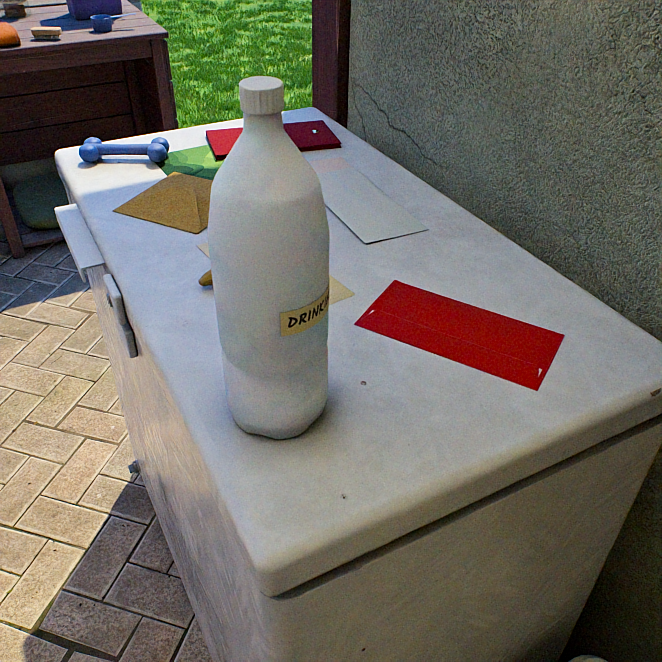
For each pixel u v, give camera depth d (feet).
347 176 3.563
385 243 3.010
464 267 2.854
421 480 1.923
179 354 2.366
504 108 3.314
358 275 2.794
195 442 2.077
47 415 5.996
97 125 9.425
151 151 3.608
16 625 4.441
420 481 1.920
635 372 2.315
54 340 6.860
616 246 2.931
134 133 9.739
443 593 2.332
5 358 6.622
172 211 3.188
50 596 4.603
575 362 2.355
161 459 3.355
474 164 3.638
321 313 1.820
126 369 3.695
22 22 7.717
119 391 4.743
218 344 2.414
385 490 1.892
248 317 1.737
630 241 2.855
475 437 2.060
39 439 5.762
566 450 2.159
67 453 5.641
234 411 2.022
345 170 3.624
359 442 2.038
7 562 4.804
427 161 4.031
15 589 4.636
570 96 2.930
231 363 1.907
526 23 3.032
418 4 3.686
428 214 3.239
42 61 7.102
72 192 3.463
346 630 2.123
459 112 3.635
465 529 2.127
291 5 19.515
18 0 7.732
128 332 2.837
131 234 3.050
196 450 2.084
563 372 2.311
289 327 1.758
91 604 4.555
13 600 4.569
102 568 4.773
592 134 2.878
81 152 3.609
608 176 2.860
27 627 4.429
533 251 3.425
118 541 4.953
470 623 2.631
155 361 2.388
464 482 1.956
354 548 1.852
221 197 1.594
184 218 3.139
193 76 13.946
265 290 1.674
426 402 2.183
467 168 3.701
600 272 3.058
